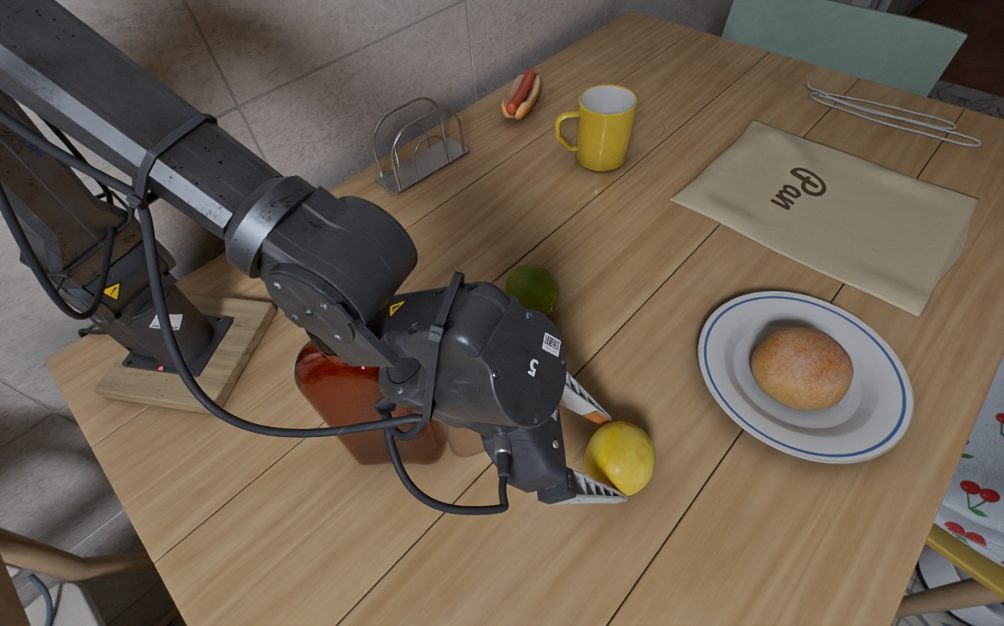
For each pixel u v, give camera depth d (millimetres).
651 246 635
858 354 510
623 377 521
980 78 2176
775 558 410
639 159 747
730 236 638
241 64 591
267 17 584
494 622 393
